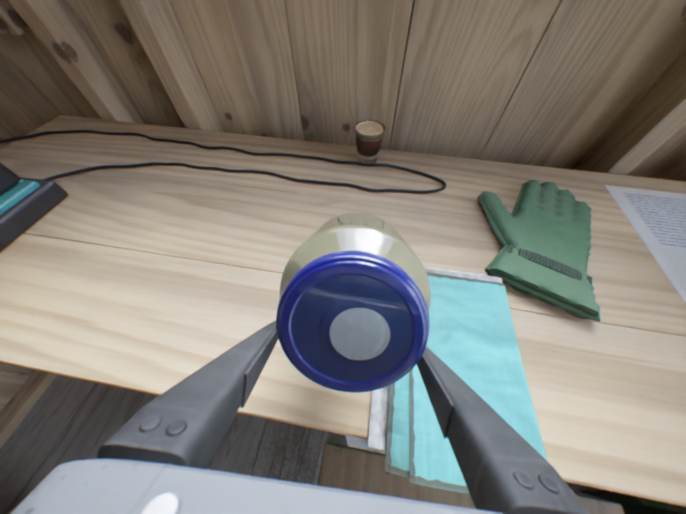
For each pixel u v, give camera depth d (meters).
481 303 0.271
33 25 0.412
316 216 0.371
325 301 0.104
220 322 0.275
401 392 0.223
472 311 0.266
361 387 0.113
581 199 0.401
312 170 0.436
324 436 0.897
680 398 0.237
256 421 0.921
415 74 0.434
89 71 0.476
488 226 0.364
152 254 0.327
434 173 0.435
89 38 0.469
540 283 0.283
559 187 0.418
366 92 0.470
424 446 0.198
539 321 0.280
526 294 0.300
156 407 0.069
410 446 0.199
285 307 0.105
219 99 0.529
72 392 0.967
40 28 0.414
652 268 0.324
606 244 0.347
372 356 0.109
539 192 0.378
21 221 0.338
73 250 0.329
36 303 0.285
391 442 0.204
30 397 0.927
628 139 0.420
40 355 0.252
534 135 0.482
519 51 0.387
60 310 0.280
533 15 0.353
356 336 0.107
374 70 0.439
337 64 0.441
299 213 0.374
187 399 0.074
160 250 0.331
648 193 0.411
